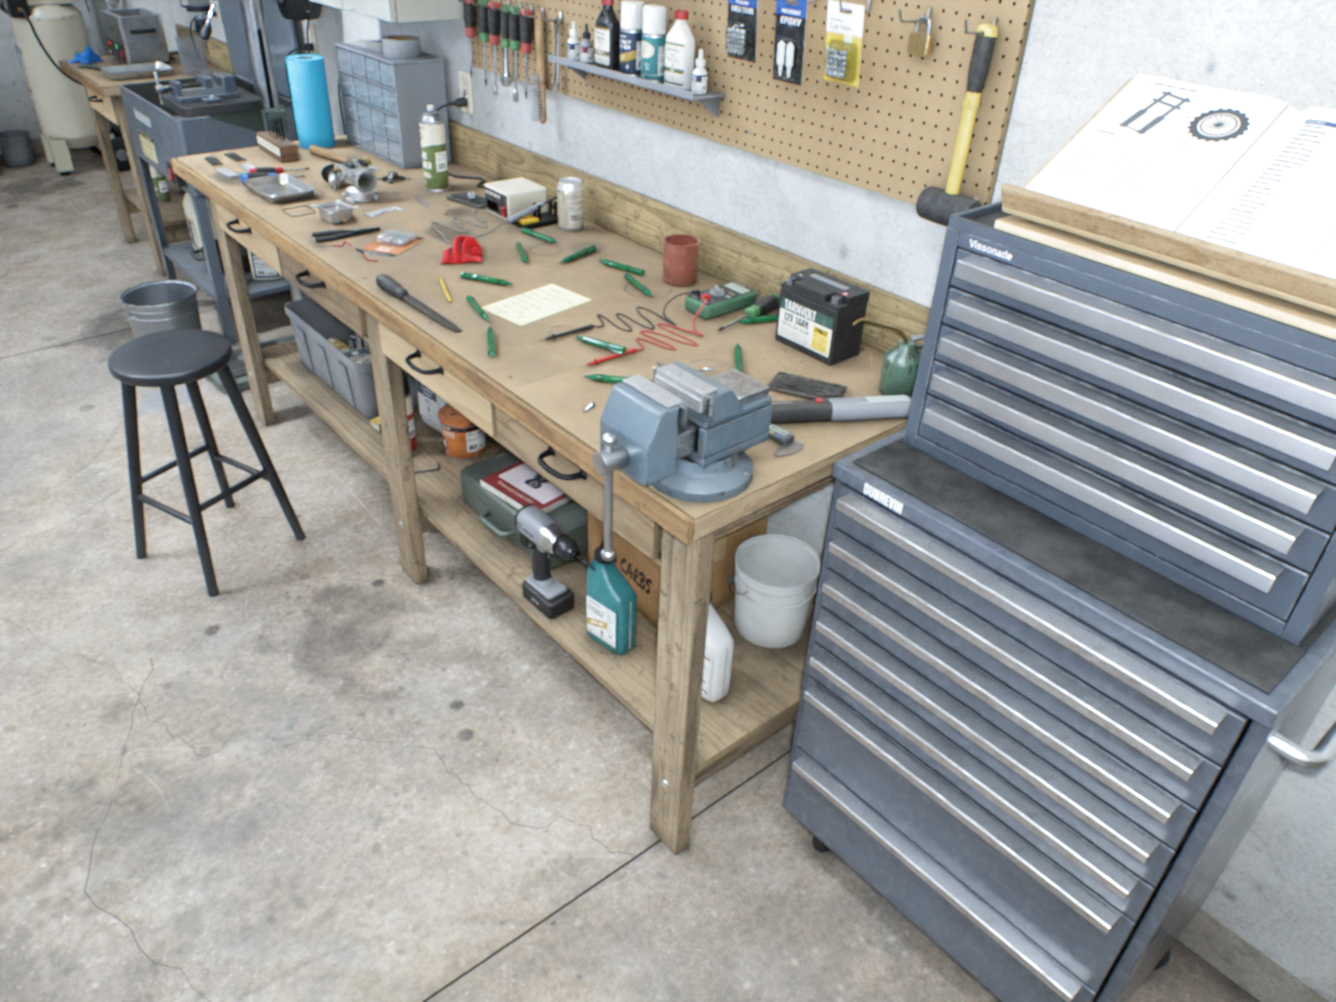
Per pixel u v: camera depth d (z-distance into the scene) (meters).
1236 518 1.097
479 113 2.764
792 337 1.875
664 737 1.808
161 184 4.506
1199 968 1.779
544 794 2.062
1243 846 1.651
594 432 1.578
